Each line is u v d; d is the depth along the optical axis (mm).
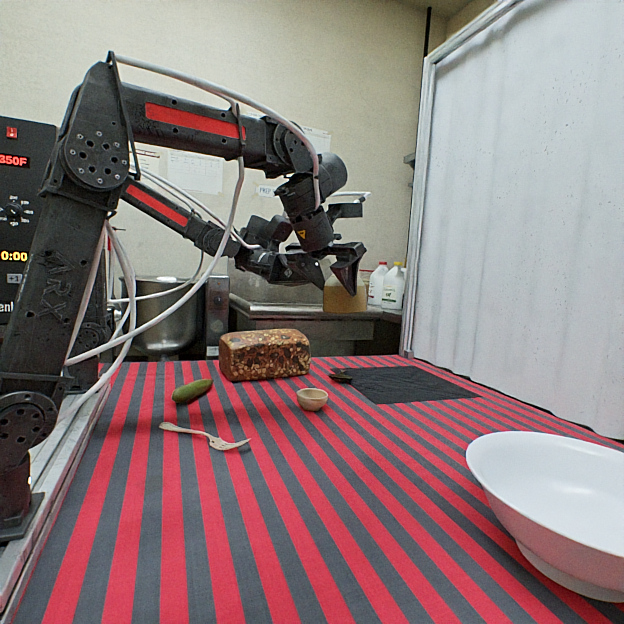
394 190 2487
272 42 2093
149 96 405
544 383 942
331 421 782
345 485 553
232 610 343
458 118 1242
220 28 1988
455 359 1227
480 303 1134
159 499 493
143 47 1871
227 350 993
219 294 1773
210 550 412
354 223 2408
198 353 2070
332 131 2280
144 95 401
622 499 475
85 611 333
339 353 1850
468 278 1188
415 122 2485
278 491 528
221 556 405
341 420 790
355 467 605
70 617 326
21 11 1682
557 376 906
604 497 488
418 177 1357
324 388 992
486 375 1114
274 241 782
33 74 1725
